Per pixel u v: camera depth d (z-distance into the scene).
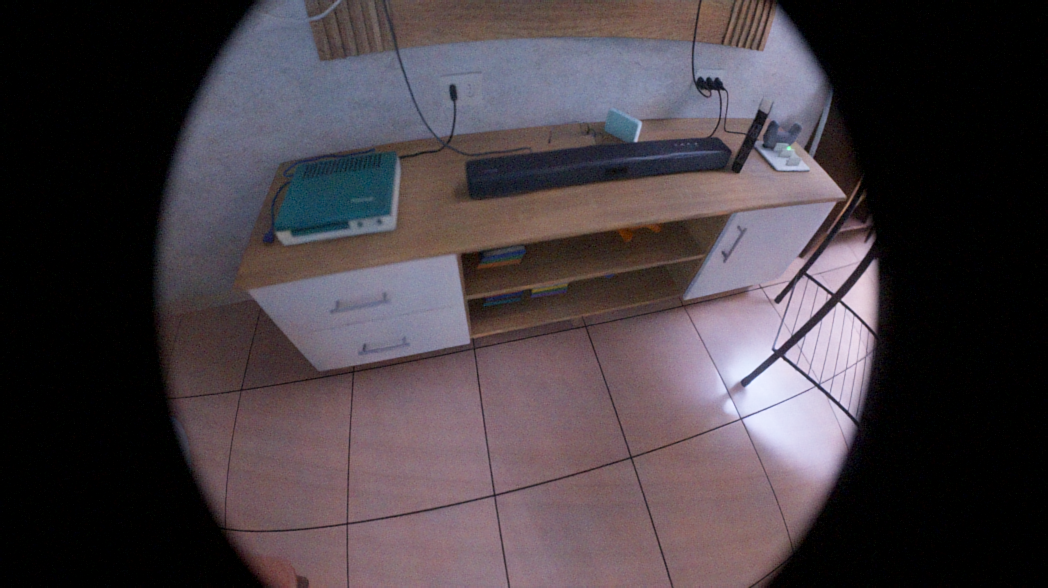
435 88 0.859
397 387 1.059
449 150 0.917
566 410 1.031
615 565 0.792
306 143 0.874
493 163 0.780
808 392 1.059
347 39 0.694
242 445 0.920
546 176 0.785
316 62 0.735
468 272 0.940
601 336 1.185
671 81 0.979
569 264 0.966
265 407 0.996
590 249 1.003
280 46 0.681
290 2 0.619
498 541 0.824
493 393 1.057
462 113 0.927
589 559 0.801
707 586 0.748
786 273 1.384
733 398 1.055
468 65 0.835
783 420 1.005
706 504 0.871
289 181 0.826
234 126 0.776
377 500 0.868
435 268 0.760
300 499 0.851
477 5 0.710
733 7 0.791
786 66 0.985
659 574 0.775
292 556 0.763
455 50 0.800
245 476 0.868
